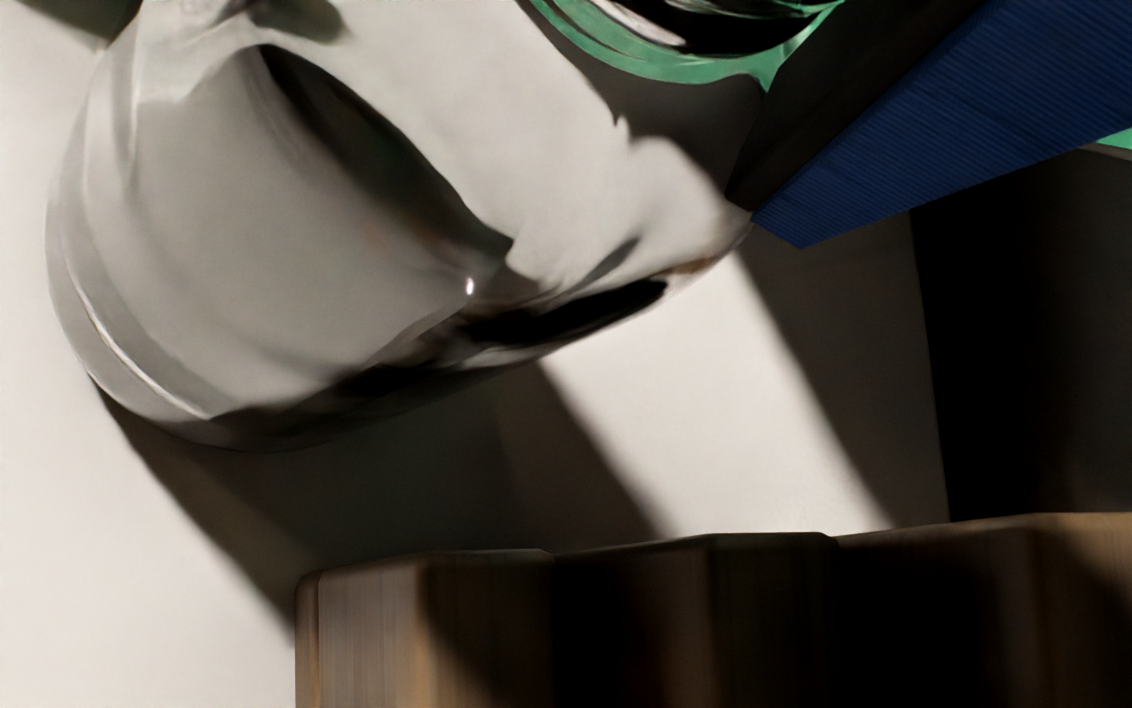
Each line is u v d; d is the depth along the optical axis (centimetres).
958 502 20.4
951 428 20.6
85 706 12.4
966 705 9.8
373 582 11.4
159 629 12.8
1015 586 9.4
